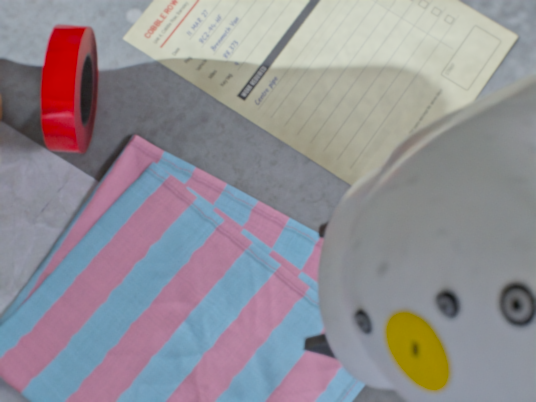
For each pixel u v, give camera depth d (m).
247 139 0.707
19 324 0.657
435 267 0.215
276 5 0.737
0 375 0.642
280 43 0.728
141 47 0.726
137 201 0.686
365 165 0.702
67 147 0.661
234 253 0.677
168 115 0.712
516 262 0.201
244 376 0.653
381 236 0.229
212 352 0.657
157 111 0.713
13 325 0.656
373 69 0.723
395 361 0.232
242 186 0.698
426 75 0.723
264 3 0.737
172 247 0.676
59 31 0.653
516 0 0.741
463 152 0.224
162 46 0.726
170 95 0.716
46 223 0.685
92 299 0.666
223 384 0.651
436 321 0.217
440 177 0.222
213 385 0.651
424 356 0.223
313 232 0.687
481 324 0.208
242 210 0.690
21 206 0.688
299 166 0.702
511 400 0.209
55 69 0.637
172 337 0.659
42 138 0.706
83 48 0.654
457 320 0.213
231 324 0.662
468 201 0.213
